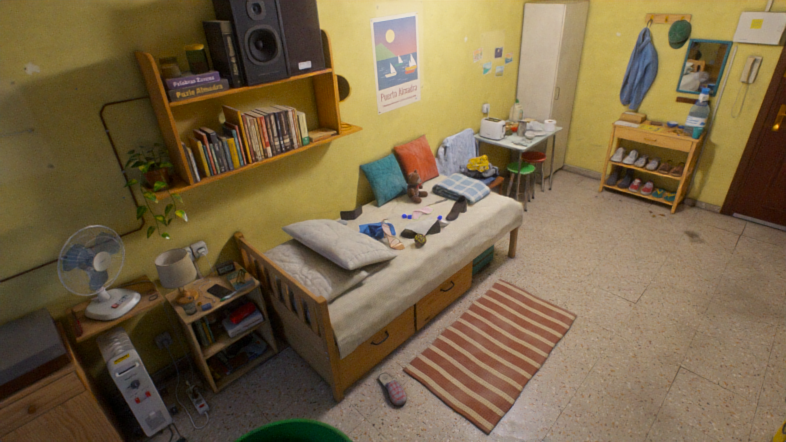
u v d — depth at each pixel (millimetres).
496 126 4017
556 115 4522
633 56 4005
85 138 1940
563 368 2588
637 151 4402
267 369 2679
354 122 3094
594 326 2881
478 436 2229
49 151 1858
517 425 2274
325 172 3051
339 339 2258
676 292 3142
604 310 3012
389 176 3360
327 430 1502
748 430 2181
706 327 2824
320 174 3023
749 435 2158
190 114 2245
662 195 4267
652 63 3943
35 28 1693
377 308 2434
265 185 2724
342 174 3176
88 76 1873
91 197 2035
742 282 3205
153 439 2286
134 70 1994
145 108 2080
